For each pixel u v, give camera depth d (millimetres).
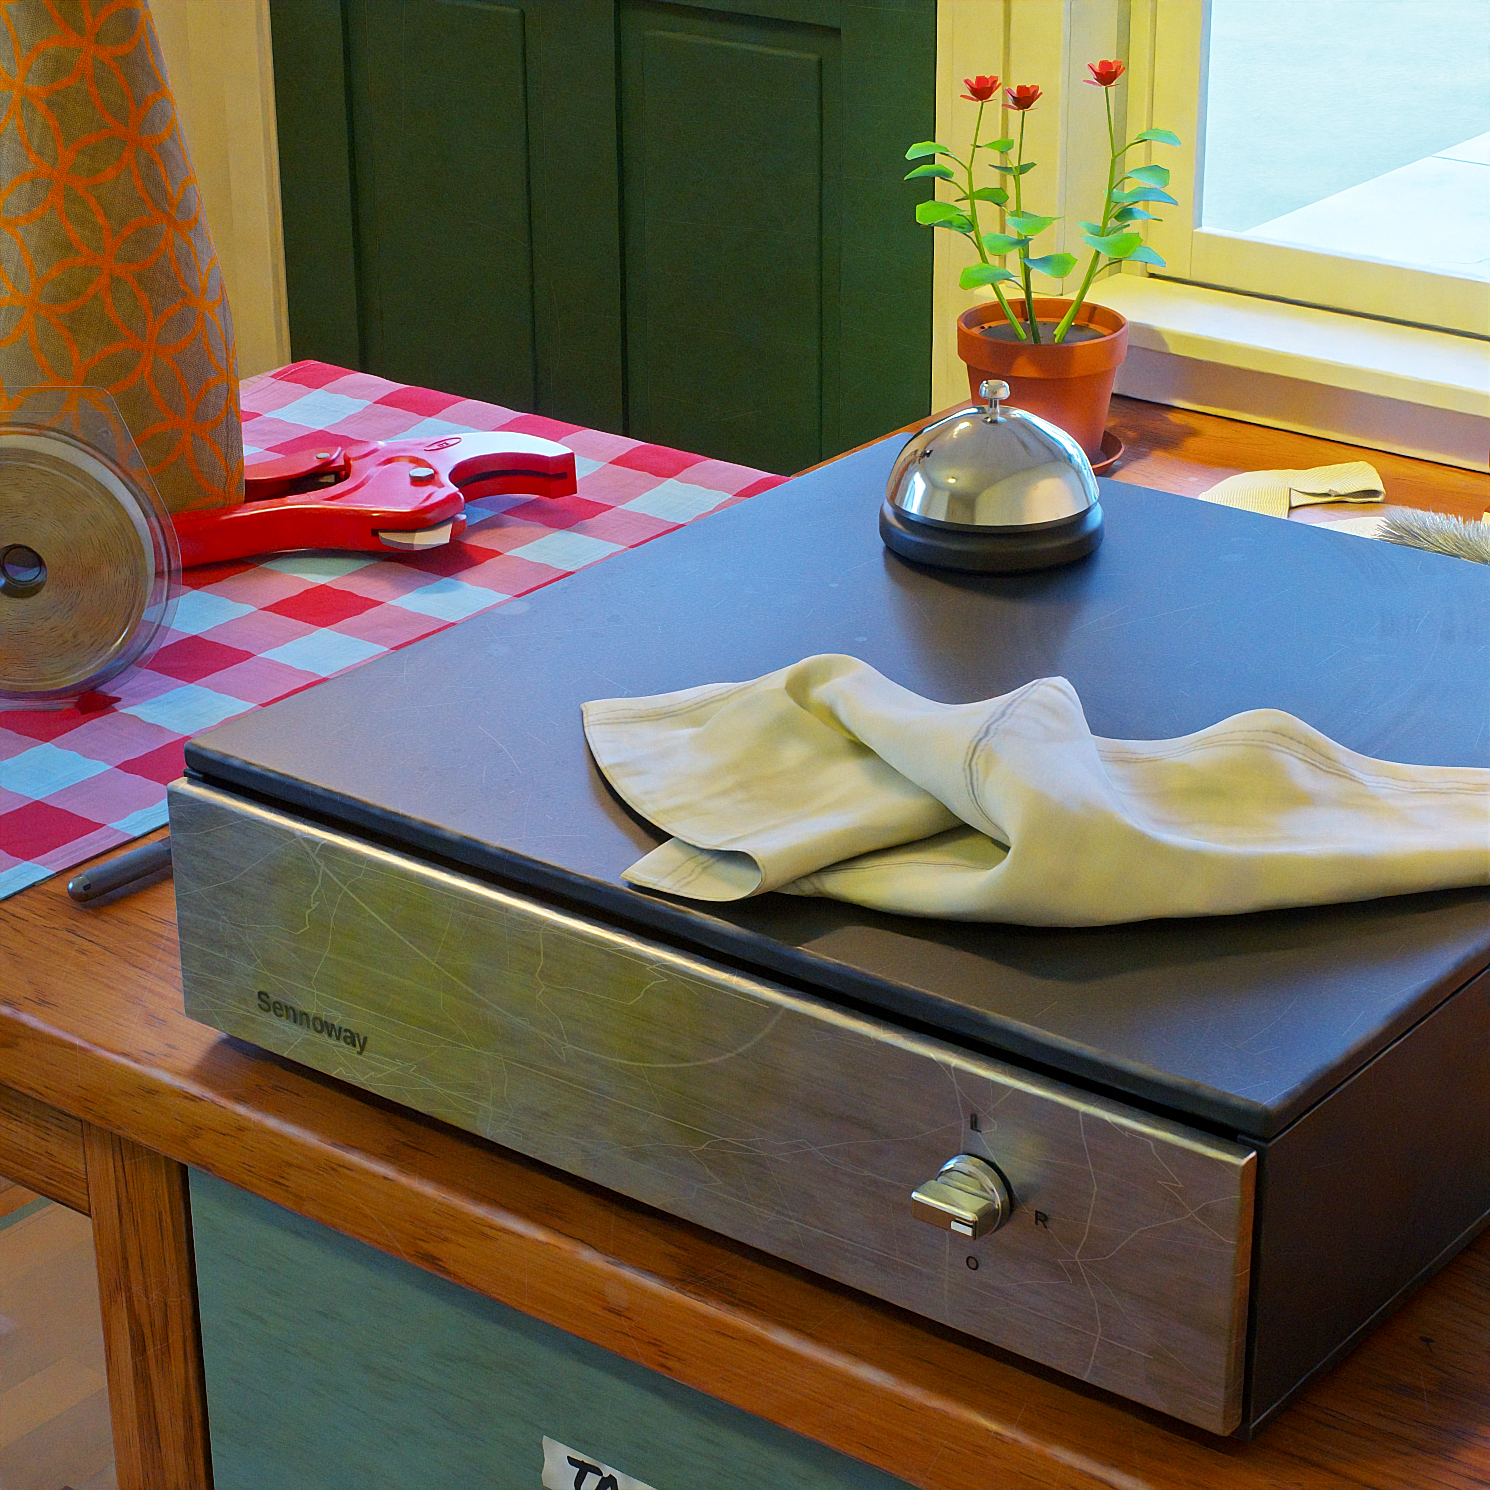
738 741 1087
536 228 3648
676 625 1218
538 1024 1045
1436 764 1101
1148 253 3014
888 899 996
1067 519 1262
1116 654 1190
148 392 1576
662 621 1222
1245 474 3005
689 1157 1022
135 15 1548
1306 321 3154
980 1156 949
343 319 3860
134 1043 1164
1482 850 1012
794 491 1351
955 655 1190
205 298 1600
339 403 1809
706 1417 1056
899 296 3364
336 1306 1155
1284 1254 922
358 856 1072
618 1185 1046
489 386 3757
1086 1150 924
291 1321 1174
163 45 3843
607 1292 1038
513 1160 1090
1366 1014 943
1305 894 995
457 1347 1122
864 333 3406
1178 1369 928
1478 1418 956
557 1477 1110
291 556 1602
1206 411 3169
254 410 1808
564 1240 1047
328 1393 1174
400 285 3792
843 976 973
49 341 1558
